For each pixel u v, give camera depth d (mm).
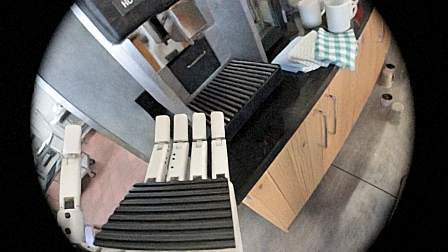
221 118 177
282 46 634
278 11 593
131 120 823
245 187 371
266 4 606
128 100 782
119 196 1930
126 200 103
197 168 149
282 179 571
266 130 430
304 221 982
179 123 176
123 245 71
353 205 902
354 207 893
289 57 528
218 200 101
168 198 107
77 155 134
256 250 1001
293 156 559
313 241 893
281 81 516
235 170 401
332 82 561
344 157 1093
